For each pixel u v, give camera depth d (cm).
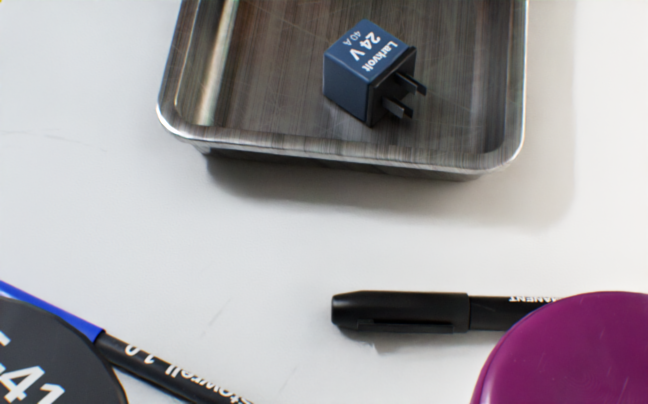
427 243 49.4
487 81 53.2
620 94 54.0
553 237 49.7
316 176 51.1
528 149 52.2
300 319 47.3
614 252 49.4
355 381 45.9
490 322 46.2
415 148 48.3
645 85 54.3
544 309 25.1
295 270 48.5
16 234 49.2
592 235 49.8
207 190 50.6
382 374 46.1
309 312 47.5
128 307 47.4
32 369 32.1
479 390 24.1
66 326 32.9
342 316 46.1
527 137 52.5
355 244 49.3
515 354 24.4
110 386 31.9
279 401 45.3
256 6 55.9
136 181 50.8
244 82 53.4
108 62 54.4
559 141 52.5
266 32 55.1
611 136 52.7
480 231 49.8
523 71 50.7
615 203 50.7
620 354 24.5
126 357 45.2
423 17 55.8
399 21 55.6
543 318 24.9
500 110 50.4
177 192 50.5
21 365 32.2
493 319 46.2
